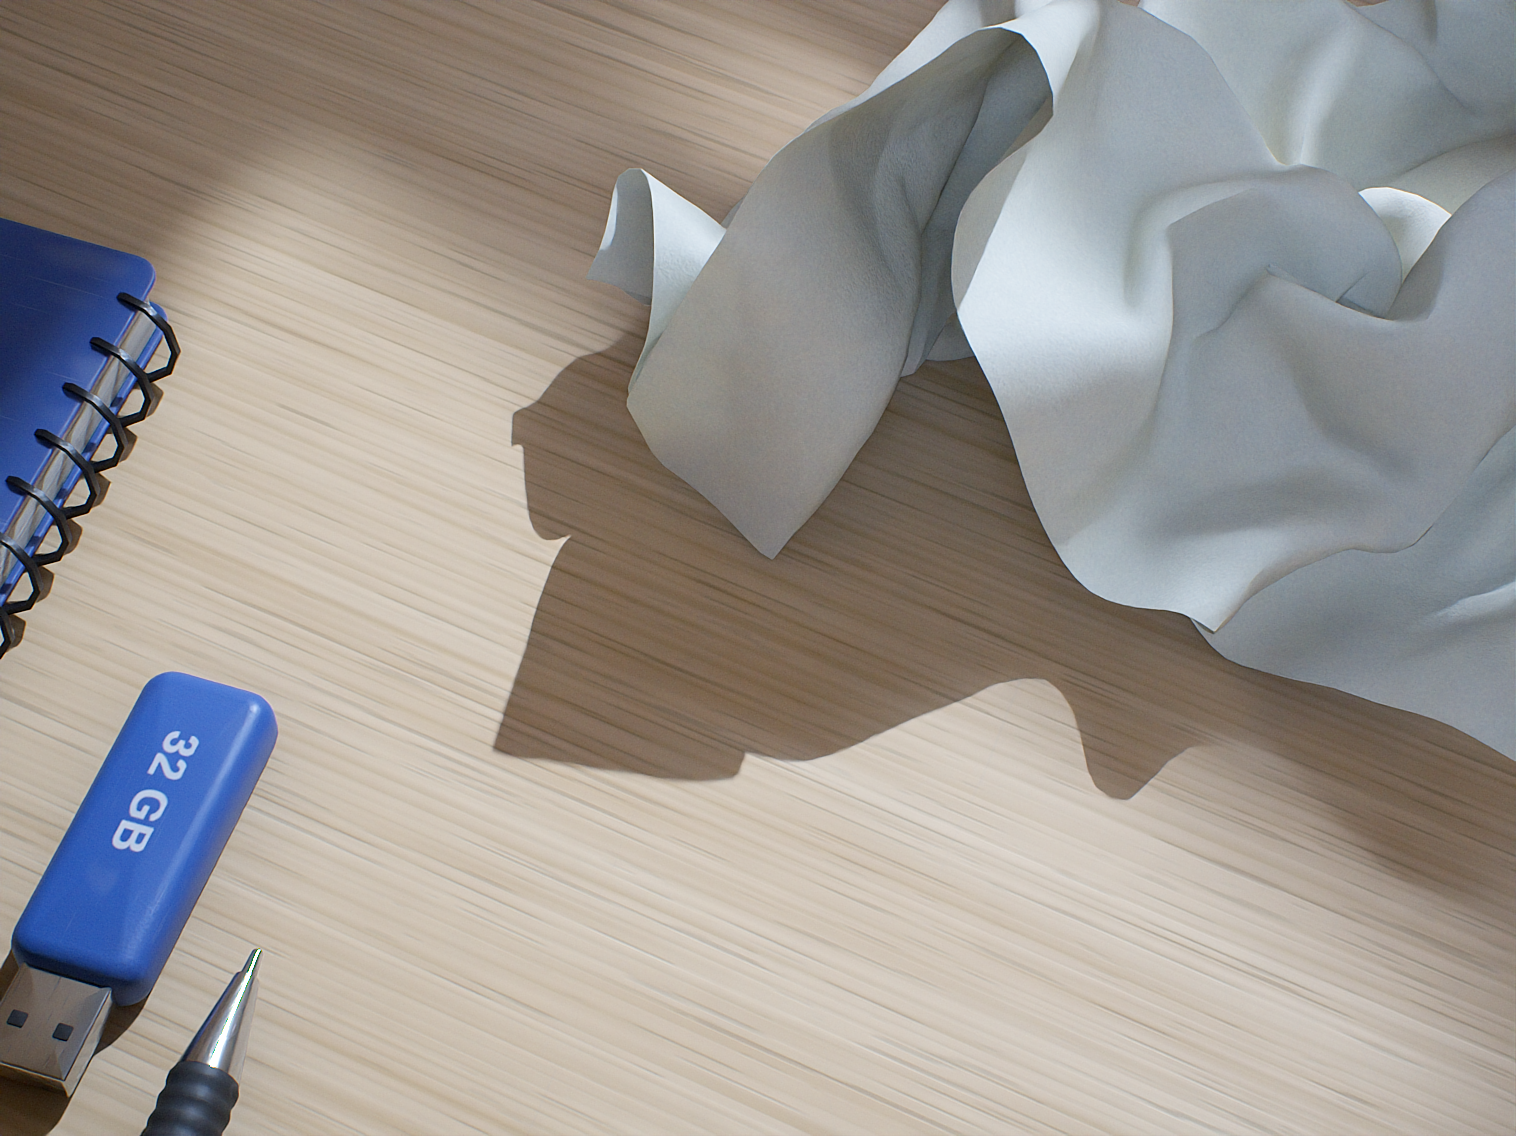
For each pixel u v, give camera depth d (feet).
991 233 1.552
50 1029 1.489
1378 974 1.511
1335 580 1.618
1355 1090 1.482
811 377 1.573
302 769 1.582
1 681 1.612
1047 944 1.523
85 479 1.639
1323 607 1.609
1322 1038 1.495
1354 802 1.557
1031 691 1.593
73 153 1.784
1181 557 1.572
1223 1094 1.482
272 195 1.765
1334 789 1.561
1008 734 1.581
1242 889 1.535
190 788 1.542
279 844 1.561
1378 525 1.566
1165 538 1.588
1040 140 1.569
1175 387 1.608
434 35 1.821
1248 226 1.586
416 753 1.585
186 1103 1.460
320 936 1.535
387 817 1.567
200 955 1.532
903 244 1.601
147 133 1.790
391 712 1.597
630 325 1.714
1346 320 1.536
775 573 1.632
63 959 1.501
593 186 1.763
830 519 1.648
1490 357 1.534
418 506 1.659
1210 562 1.557
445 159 1.775
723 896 1.540
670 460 1.639
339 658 1.614
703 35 1.816
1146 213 1.582
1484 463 1.621
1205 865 1.542
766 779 1.572
